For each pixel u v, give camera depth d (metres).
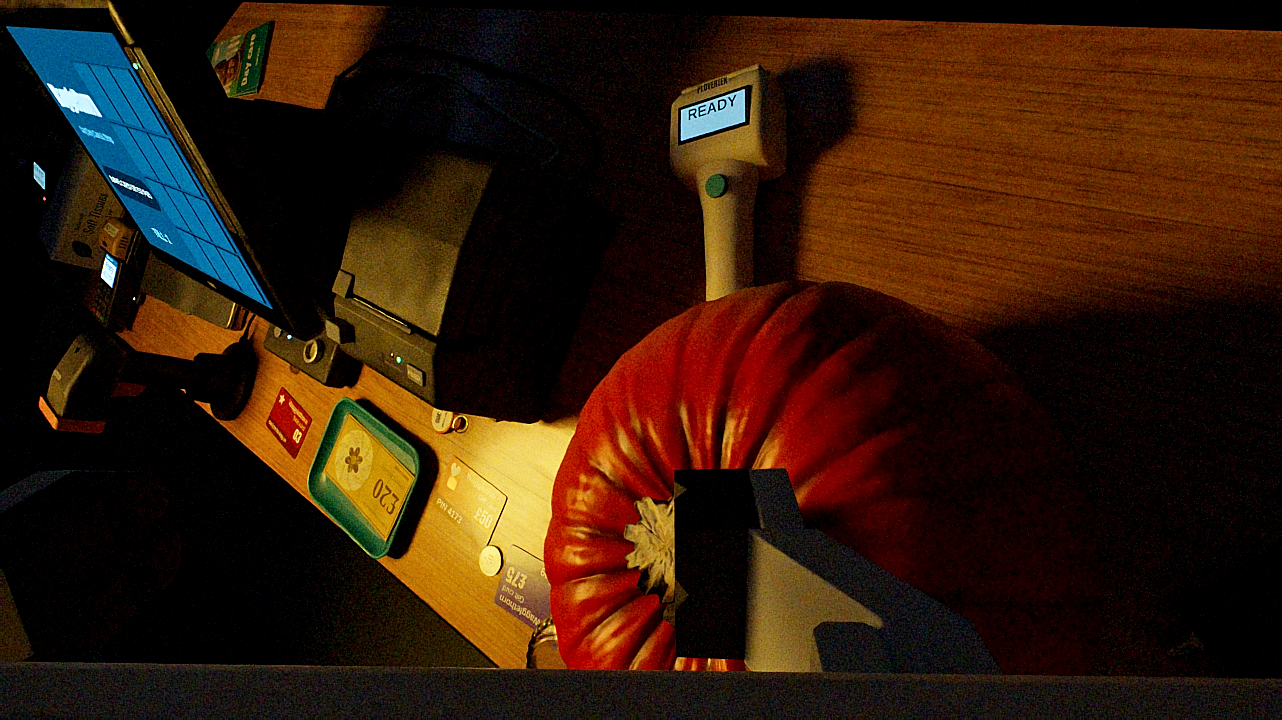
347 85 0.872
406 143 0.564
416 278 0.528
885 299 0.322
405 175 0.554
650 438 0.306
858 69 0.510
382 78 0.860
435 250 0.516
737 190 0.509
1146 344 0.388
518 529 0.623
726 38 0.580
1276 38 0.377
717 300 0.347
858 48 0.512
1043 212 0.427
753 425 0.280
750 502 0.084
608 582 0.309
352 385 0.796
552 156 0.660
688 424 0.297
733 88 0.511
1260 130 0.375
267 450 0.874
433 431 0.707
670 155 0.536
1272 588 0.314
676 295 0.568
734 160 0.509
